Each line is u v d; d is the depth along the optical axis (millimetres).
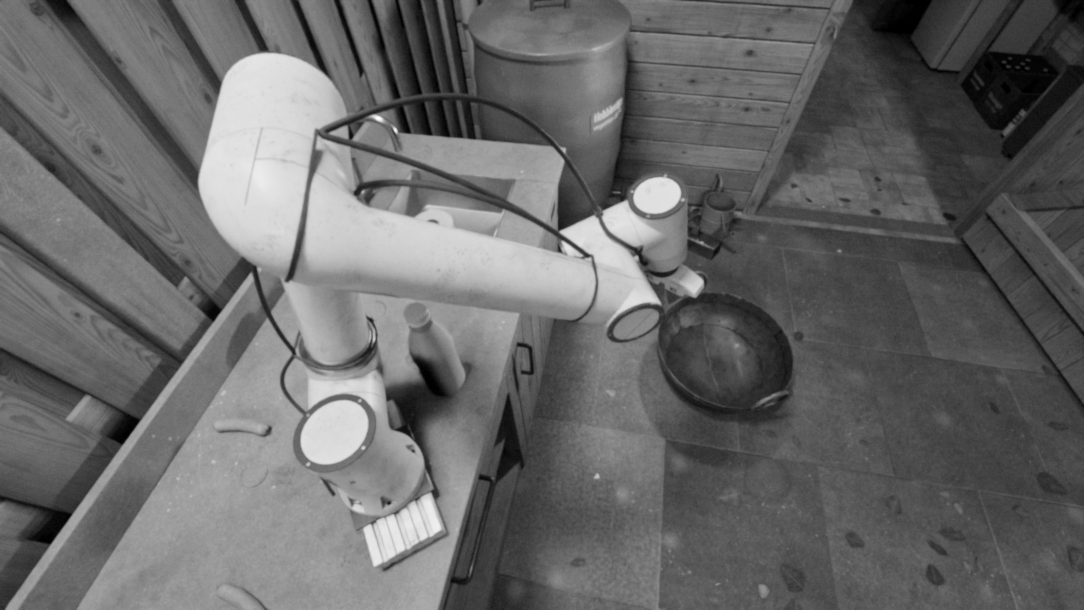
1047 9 3022
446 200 1476
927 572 1500
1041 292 1967
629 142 2340
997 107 2989
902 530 1583
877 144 2946
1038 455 1723
